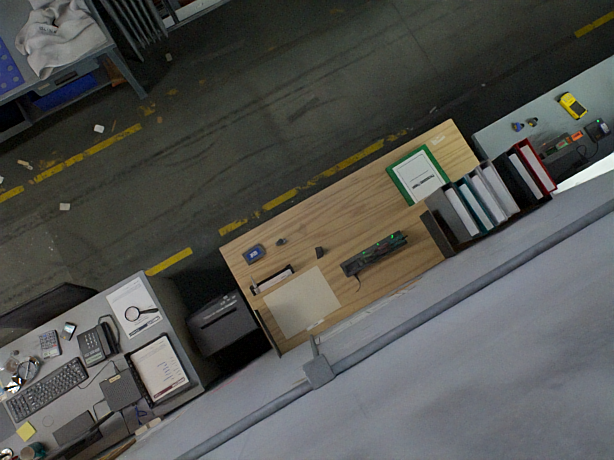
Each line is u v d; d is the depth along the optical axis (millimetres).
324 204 2825
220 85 3887
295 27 3967
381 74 3907
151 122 3837
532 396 412
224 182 3765
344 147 3813
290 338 2346
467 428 423
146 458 1464
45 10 2952
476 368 563
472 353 628
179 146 3808
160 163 3786
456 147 2881
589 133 2873
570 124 2906
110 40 3019
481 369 550
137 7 3249
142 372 2815
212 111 3854
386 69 3914
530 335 569
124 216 3721
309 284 2383
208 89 3881
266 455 713
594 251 799
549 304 648
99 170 3776
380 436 523
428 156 2817
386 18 3982
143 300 2884
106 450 2882
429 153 2819
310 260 2775
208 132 3827
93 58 3047
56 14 3007
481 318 787
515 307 733
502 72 3914
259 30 3961
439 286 1505
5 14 3042
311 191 3757
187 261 3670
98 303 2880
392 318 1397
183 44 3940
